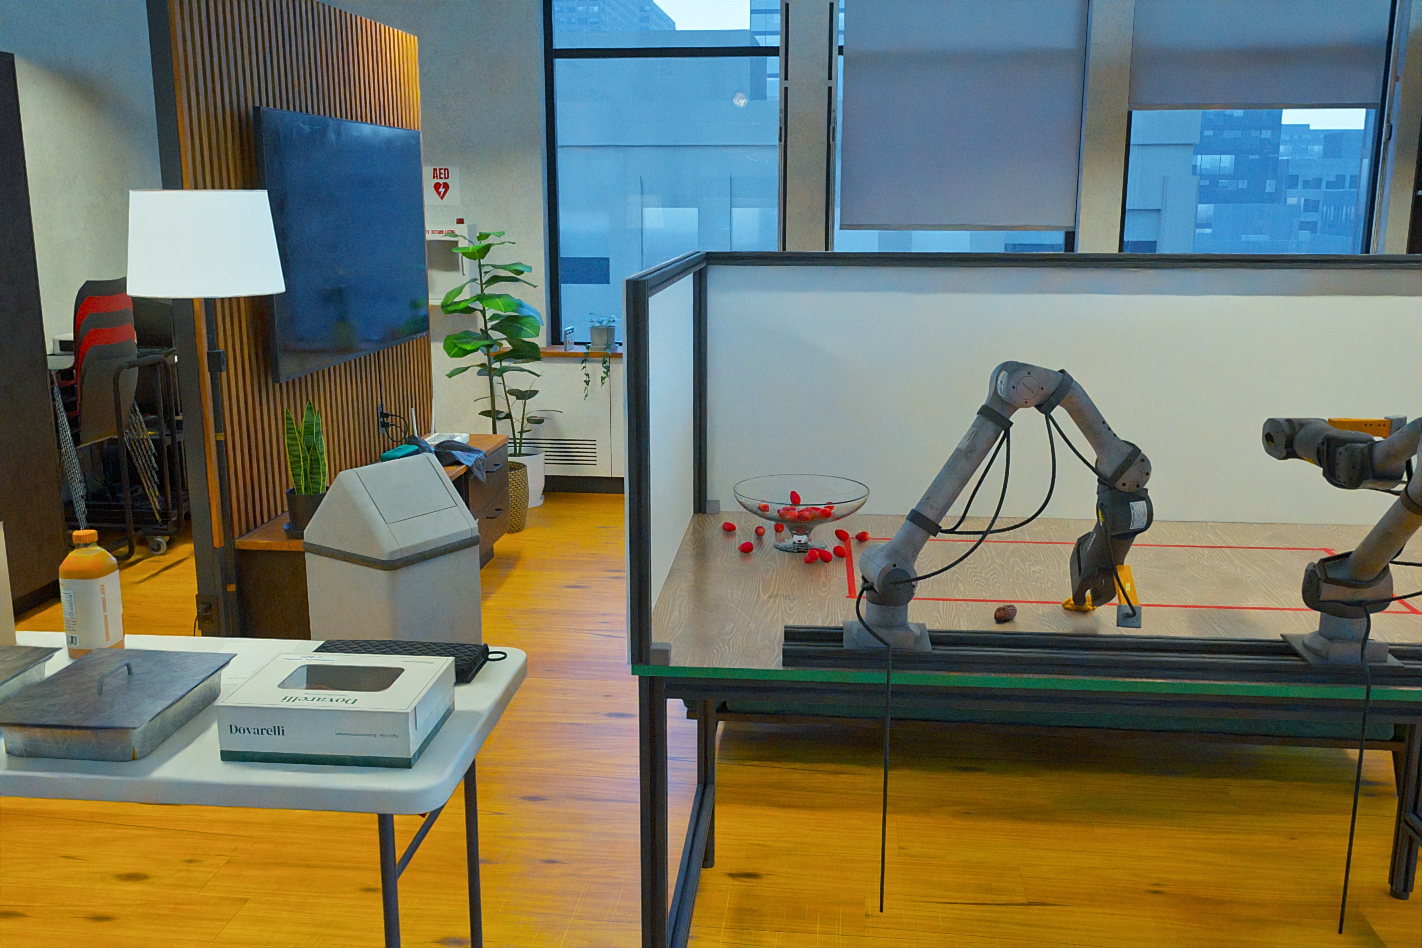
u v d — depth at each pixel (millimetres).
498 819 3326
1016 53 6451
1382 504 2814
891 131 6595
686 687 2001
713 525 2818
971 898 2954
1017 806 3400
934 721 3515
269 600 3980
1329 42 6285
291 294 4074
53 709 1978
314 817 3335
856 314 2825
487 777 3566
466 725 2090
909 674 1945
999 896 2963
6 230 4702
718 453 2918
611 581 5380
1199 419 2809
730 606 2262
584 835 3243
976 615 2215
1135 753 3725
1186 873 3065
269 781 1892
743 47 6647
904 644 1948
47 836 3235
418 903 2931
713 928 2832
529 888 2995
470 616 3719
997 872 3068
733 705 3562
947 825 3297
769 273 2822
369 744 1930
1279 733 3409
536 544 5950
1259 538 2716
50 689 2058
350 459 4845
